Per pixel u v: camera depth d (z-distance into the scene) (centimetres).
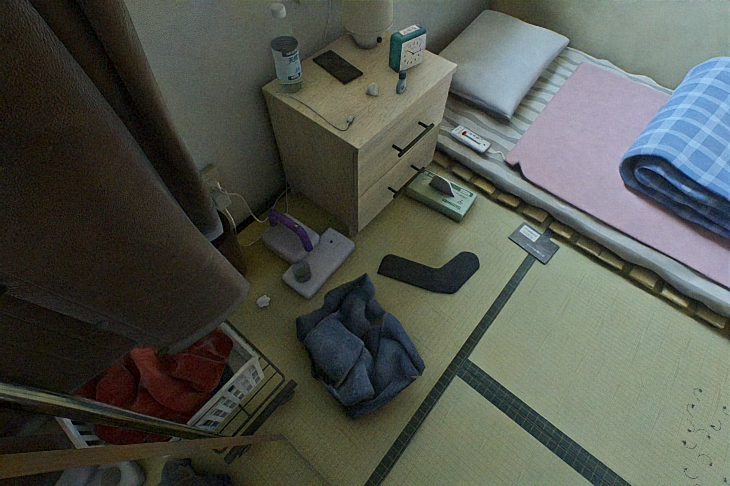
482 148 139.5
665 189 123.3
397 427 102.4
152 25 77.3
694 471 98.2
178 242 38.2
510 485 96.0
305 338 105.1
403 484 95.7
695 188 117.6
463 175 145.6
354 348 104.7
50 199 27.9
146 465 42.0
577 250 132.0
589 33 175.8
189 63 87.8
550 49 160.6
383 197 126.7
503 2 191.3
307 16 106.9
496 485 95.9
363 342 108.0
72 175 27.0
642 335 116.6
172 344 51.1
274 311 119.0
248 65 100.8
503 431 102.2
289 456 88.2
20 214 28.0
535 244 132.5
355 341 105.9
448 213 137.1
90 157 27.0
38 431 87.6
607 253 128.3
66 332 40.6
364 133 95.7
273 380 108.3
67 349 42.7
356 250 130.9
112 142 27.6
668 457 99.7
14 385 31.9
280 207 140.1
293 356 111.9
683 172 116.7
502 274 126.8
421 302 121.2
